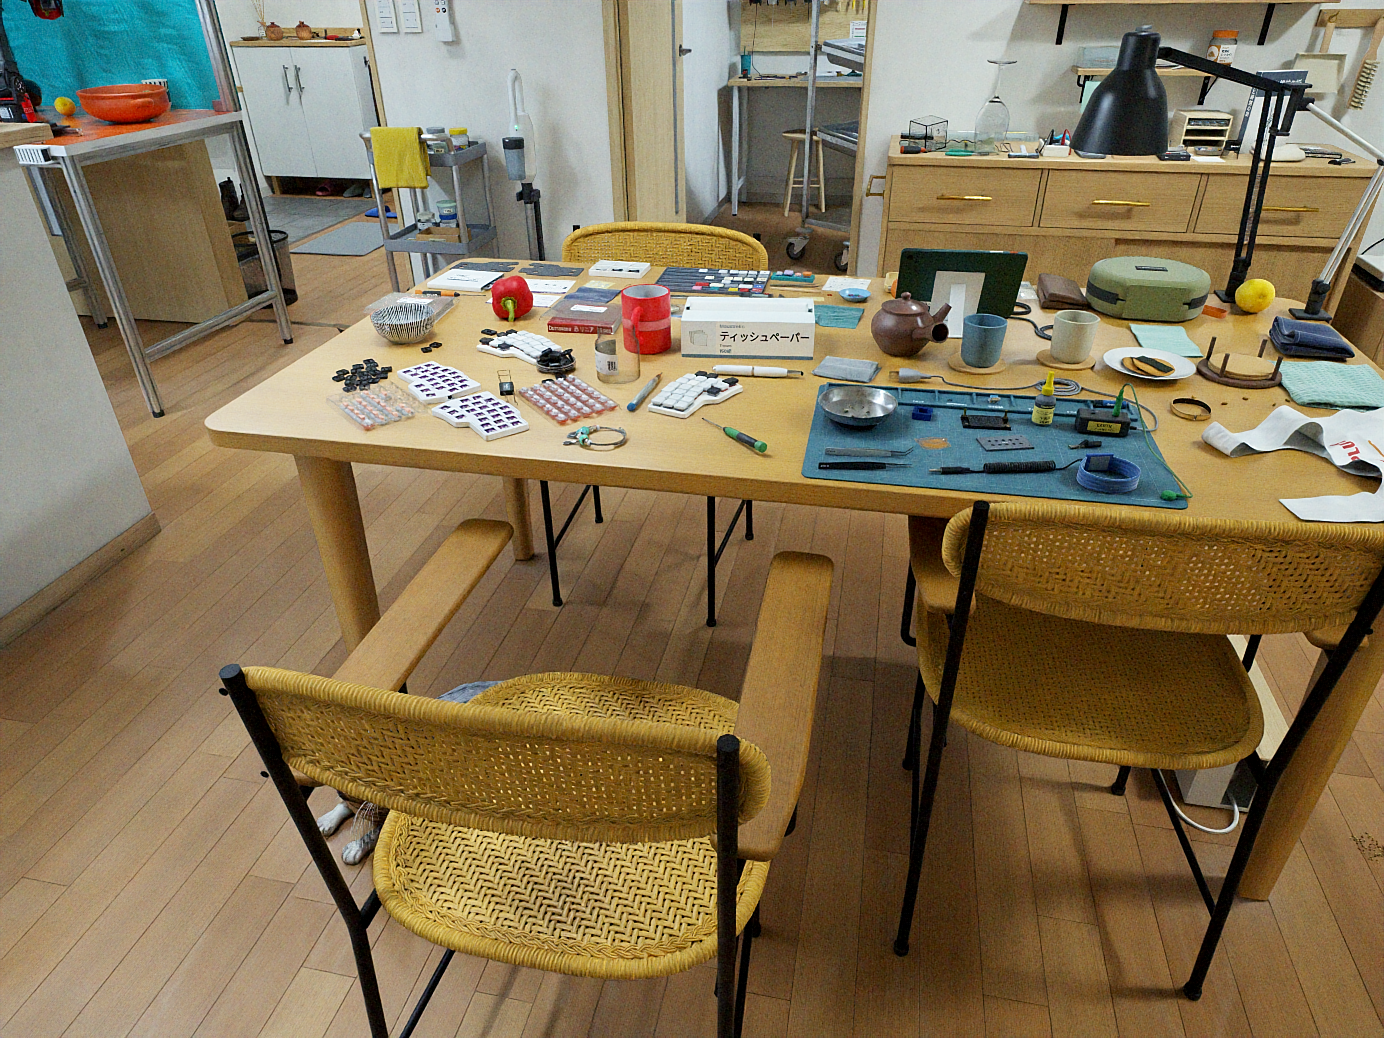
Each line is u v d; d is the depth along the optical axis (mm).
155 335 3714
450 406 1285
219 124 3107
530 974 1324
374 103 5769
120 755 1705
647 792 707
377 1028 1023
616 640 1986
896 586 2151
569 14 2951
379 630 1027
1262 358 1387
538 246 3315
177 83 3201
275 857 1504
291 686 711
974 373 1390
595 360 1370
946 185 2607
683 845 1005
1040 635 1317
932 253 1489
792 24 5197
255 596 2140
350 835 1541
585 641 1985
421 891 955
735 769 664
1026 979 1311
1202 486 1085
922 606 1368
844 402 1268
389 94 3204
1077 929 1378
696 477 1128
